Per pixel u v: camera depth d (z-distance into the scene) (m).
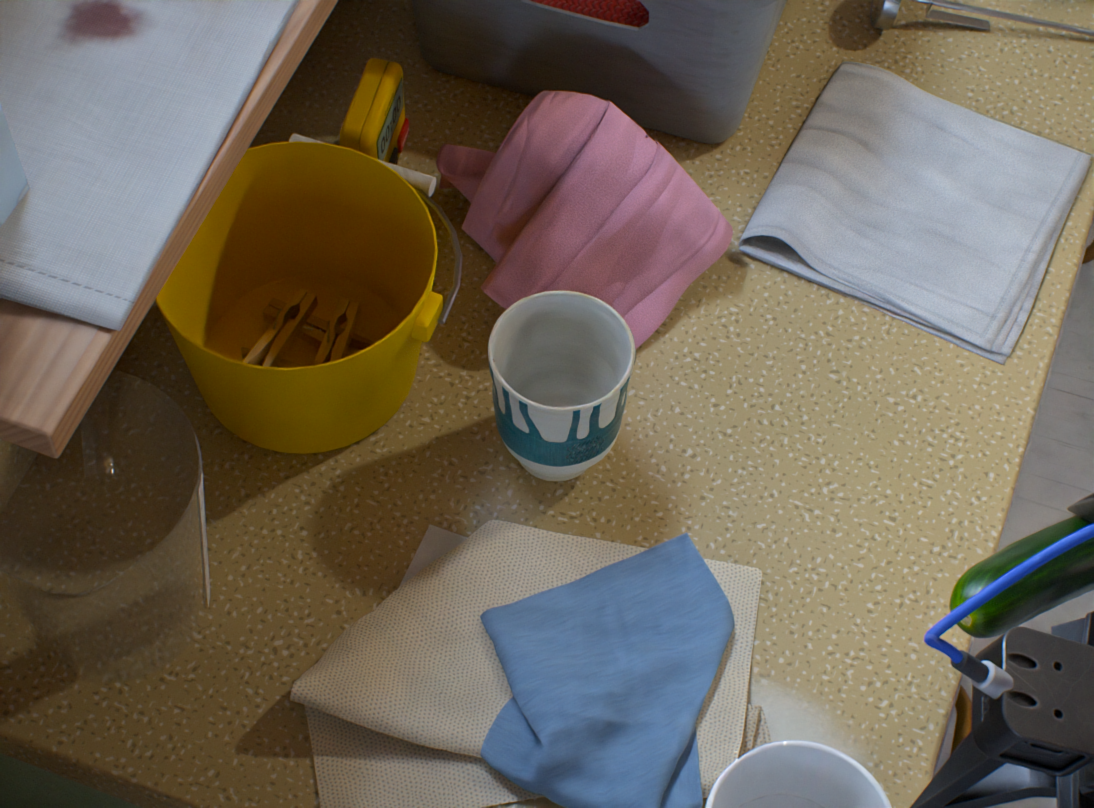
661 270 1.185
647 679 1.052
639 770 1.023
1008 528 1.289
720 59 1.199
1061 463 1.318
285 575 1.101
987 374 1.188
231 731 1.048
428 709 1.042
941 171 1.269
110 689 1.060
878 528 1.127
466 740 1.035
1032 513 1.296
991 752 0.756
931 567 1.114
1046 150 1.281
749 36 1.183
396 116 1.227
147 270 0.813
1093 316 1.386
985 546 1.122
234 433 1.151
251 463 1.140
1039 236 1.240
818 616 1.095
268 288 1.206
